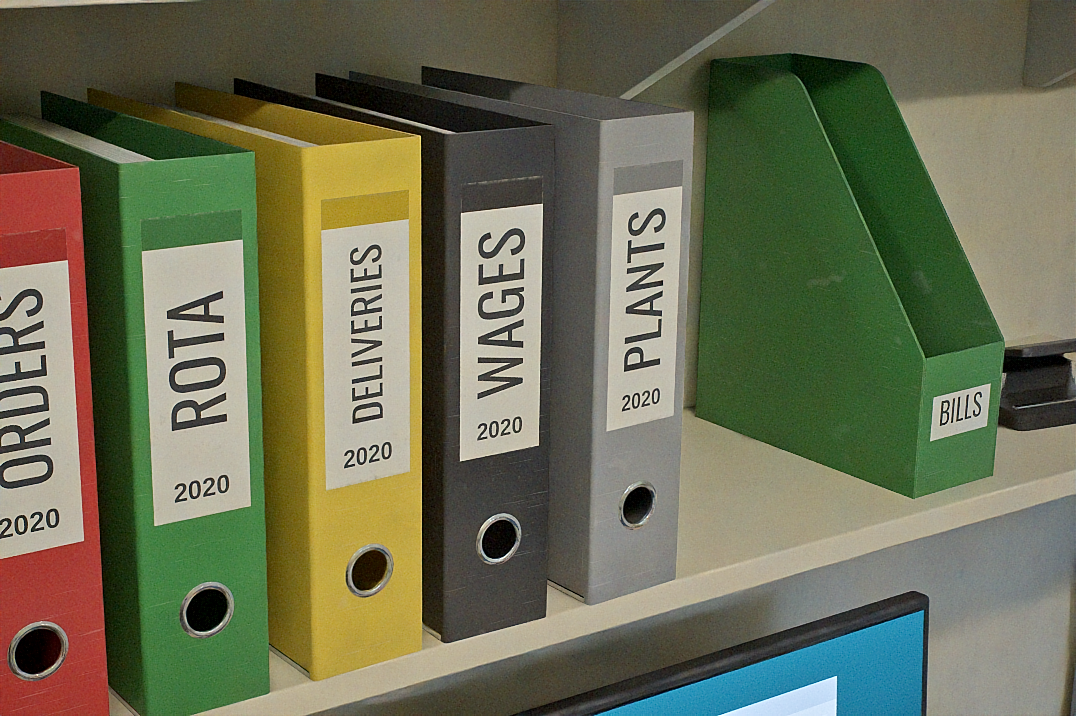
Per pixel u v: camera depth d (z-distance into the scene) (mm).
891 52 1640
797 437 1470
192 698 1018
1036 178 1800
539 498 1131
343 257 1006
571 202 1123
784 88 1420
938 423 1375
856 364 1404
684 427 1540
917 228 1453
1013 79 1745
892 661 1546
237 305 975
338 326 1015
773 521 1329
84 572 961
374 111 1193
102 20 1205
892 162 1463
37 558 943
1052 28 1714
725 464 1450
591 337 1129
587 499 1159
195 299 960
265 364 1049
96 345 981
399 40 1340
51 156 995
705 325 1539
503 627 1140
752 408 1508
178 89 1227
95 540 960
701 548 1276
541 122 1079
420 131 1051
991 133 1745
